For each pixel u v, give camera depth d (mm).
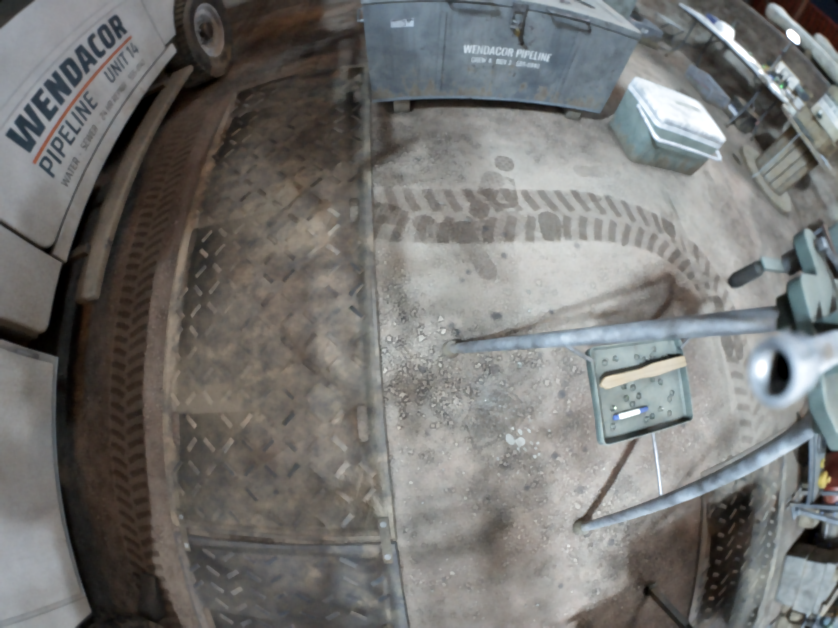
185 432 1020
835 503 625
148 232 1216
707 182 1363
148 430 1017
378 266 1170
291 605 891
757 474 981
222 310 1124
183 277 1155
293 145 1308
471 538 969
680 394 664
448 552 957
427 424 1053
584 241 1211
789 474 969
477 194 1249
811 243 188
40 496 416
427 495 1001
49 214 517
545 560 947
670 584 893
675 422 647
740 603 806
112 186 823
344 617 888
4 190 295
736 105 1481
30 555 292
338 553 946
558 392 1078
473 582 931
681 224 1265
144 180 1303
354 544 956
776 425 1036
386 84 1166
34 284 497
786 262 242
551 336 635
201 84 1512
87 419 1011
